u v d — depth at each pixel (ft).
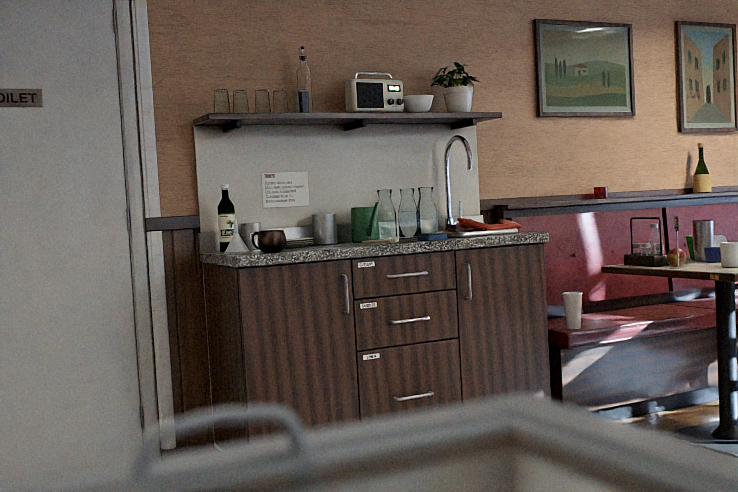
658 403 13.445
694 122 15.533
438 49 13.269
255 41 11.999
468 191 13.436
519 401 2.490
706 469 1.803
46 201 10.898
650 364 13.182
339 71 12.560
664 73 15.271
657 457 1.910
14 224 10.741
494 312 11.768
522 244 12.485
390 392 11.102
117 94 11.245
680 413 13.305
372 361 10.980
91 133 11.115
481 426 2.289
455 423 2.321
